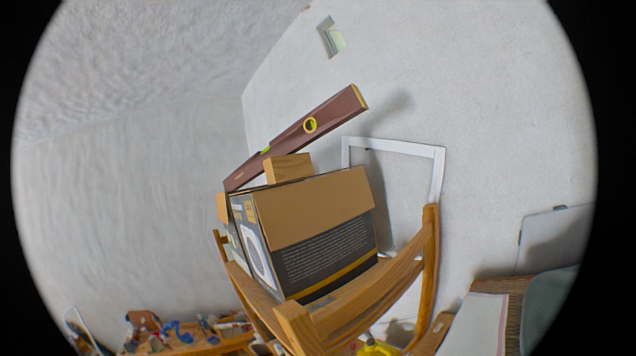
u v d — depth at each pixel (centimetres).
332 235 47.9
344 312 22.6
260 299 47.3
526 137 18.1
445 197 43.8
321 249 45.5
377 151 63.7
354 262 50.4
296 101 98.6
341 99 36.8
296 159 46.2
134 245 94.9
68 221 47.6
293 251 41.6
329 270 45.5
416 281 51.9
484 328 10.9
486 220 31.0
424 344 27.2
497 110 25.2
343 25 62.4
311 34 78.9
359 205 52.5
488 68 23.7
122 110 94.8
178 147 133.2
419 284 50.5
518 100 18.2
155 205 116.1
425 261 44.7
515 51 13.6
